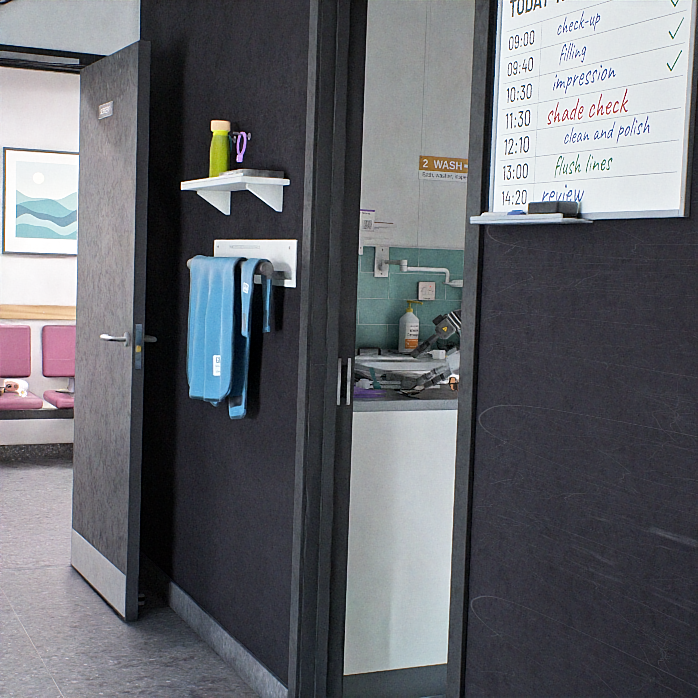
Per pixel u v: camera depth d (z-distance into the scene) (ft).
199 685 12.375
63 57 16.118
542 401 7.567
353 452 11.707
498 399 8.045
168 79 15.316
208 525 13.776
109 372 14.992
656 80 6.531
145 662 13.012
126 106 14.297
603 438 6.993
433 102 18.530
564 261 7.353
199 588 14.077
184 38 14.676
